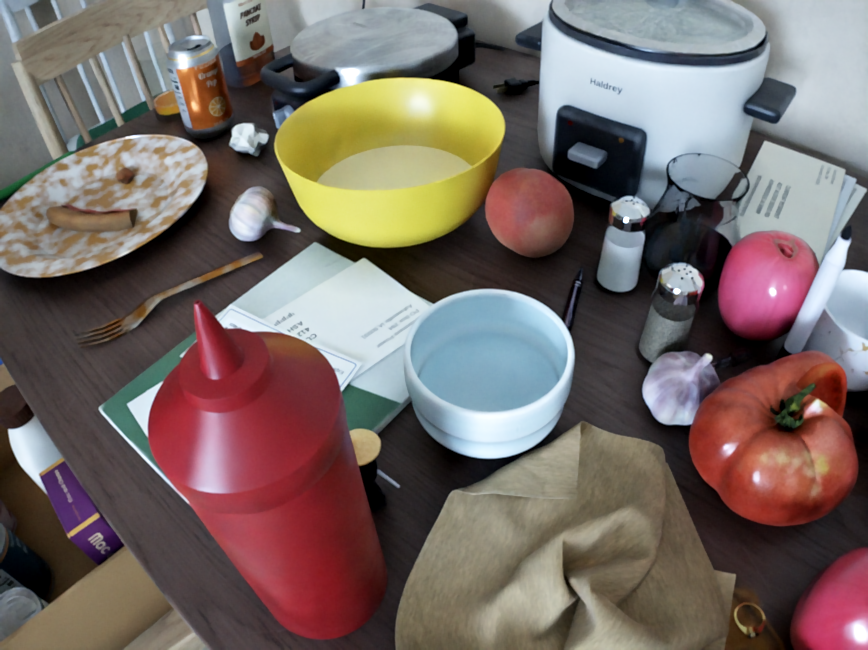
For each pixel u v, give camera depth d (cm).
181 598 36.5
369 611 34.8
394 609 36.0
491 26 96.7
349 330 51.1
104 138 80.3
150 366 49.5
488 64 89.0
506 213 54.0
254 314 53.2
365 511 30.1
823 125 69.9
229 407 21.7
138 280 58.4
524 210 53.1
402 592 36.8
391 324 51.4
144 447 43.8
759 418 35.9
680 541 37.8
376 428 44.6
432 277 56.7
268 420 22.3
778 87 54.8
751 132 73.8
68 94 89.5
